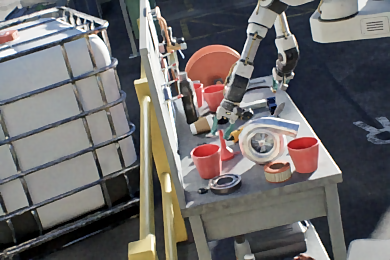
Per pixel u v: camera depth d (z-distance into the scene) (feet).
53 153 12.110
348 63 19.162
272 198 7.176
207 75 11.045
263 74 19.930
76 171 12.390
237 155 8.010
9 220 12.022
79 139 12.258
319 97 17.133
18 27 14.370
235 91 7.488
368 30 6.703
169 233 9.355
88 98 12.134
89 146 12.377
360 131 14.646
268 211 7.288
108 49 12.465
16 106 11.605
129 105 19.915
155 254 5.940
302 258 8.536
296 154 7.088
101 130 12.400
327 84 17.896
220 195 7.137
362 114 15.503
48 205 12.320
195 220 7.171
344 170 13.100
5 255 12.130
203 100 10.178
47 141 12.005
